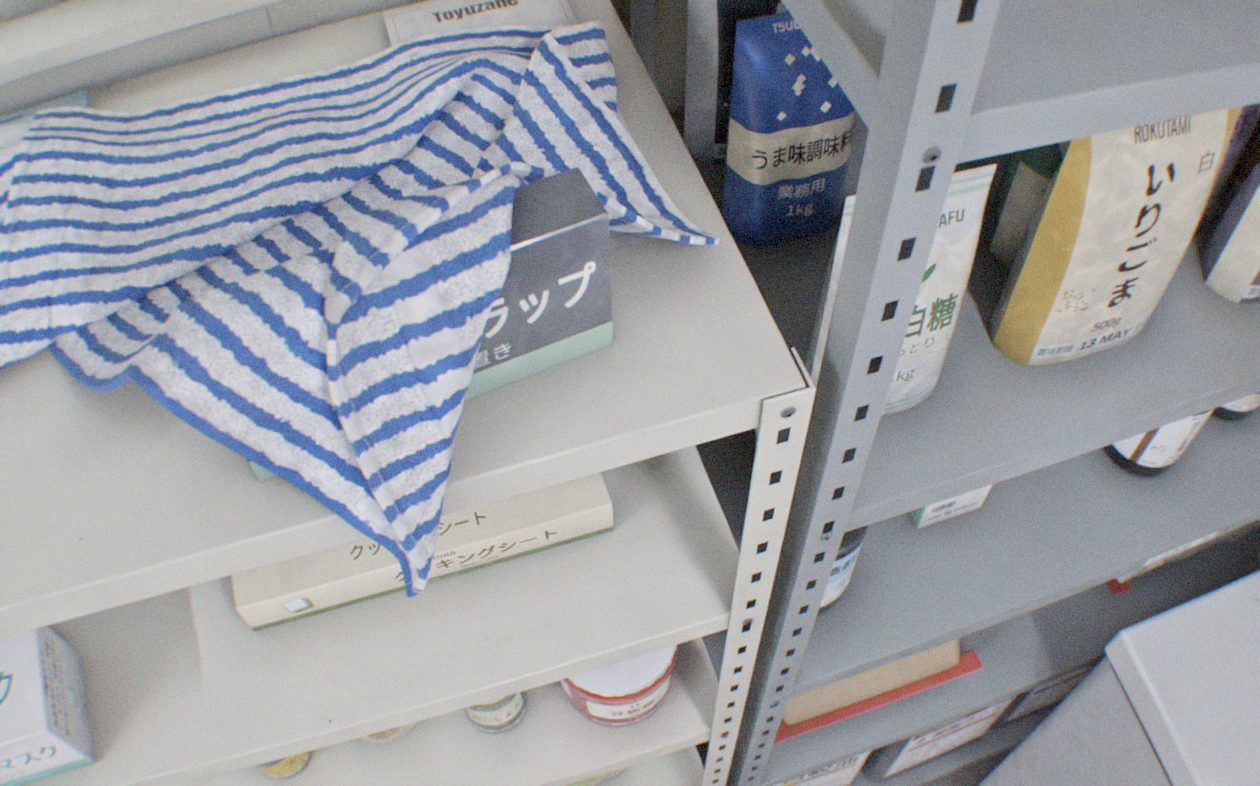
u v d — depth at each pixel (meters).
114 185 0.705
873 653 1.141
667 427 0.623
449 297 0.532
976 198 0.709
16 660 0.764
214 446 0.610
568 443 0.613
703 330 0.657
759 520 0.752
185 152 0.730
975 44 0.445
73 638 0.864
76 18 0.765
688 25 0.894
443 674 0.857
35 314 0.634
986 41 0.446
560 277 0.582
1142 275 0.815
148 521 0.583
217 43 0.826
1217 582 1.614
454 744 1.143
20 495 0.590
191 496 0.592
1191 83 0.518
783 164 0.876
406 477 0.563
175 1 0.770
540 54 0.723
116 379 0.528
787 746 1.483
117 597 0.579
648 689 1.066
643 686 1.058
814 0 0.542
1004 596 1.176
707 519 0.936
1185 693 1.179
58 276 0.650
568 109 0.708
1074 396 0.863
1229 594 1.247
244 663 0.858
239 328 0.511
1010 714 1.865
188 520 0.583
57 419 0.620
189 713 0.832
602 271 0.594
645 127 0.756
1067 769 1.441
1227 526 1.228
